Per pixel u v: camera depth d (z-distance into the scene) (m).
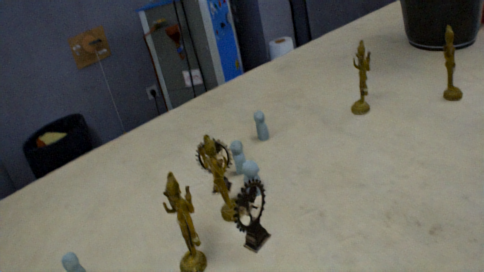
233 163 0.732
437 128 0.645
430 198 0.502
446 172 0.538
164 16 1.967
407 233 0.462
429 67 0.879
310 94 0.919
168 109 2.248
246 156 0.742
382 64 0.970
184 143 0.867
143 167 0.815
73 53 2.202
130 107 2.533
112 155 0.914
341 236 0.492
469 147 0.571
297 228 0.529
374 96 0.821
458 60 0.872
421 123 0.675
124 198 0.722
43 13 2.048
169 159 0.817
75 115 2.175
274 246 0.510
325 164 0.647
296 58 1.192
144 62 2.504
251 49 2.758
